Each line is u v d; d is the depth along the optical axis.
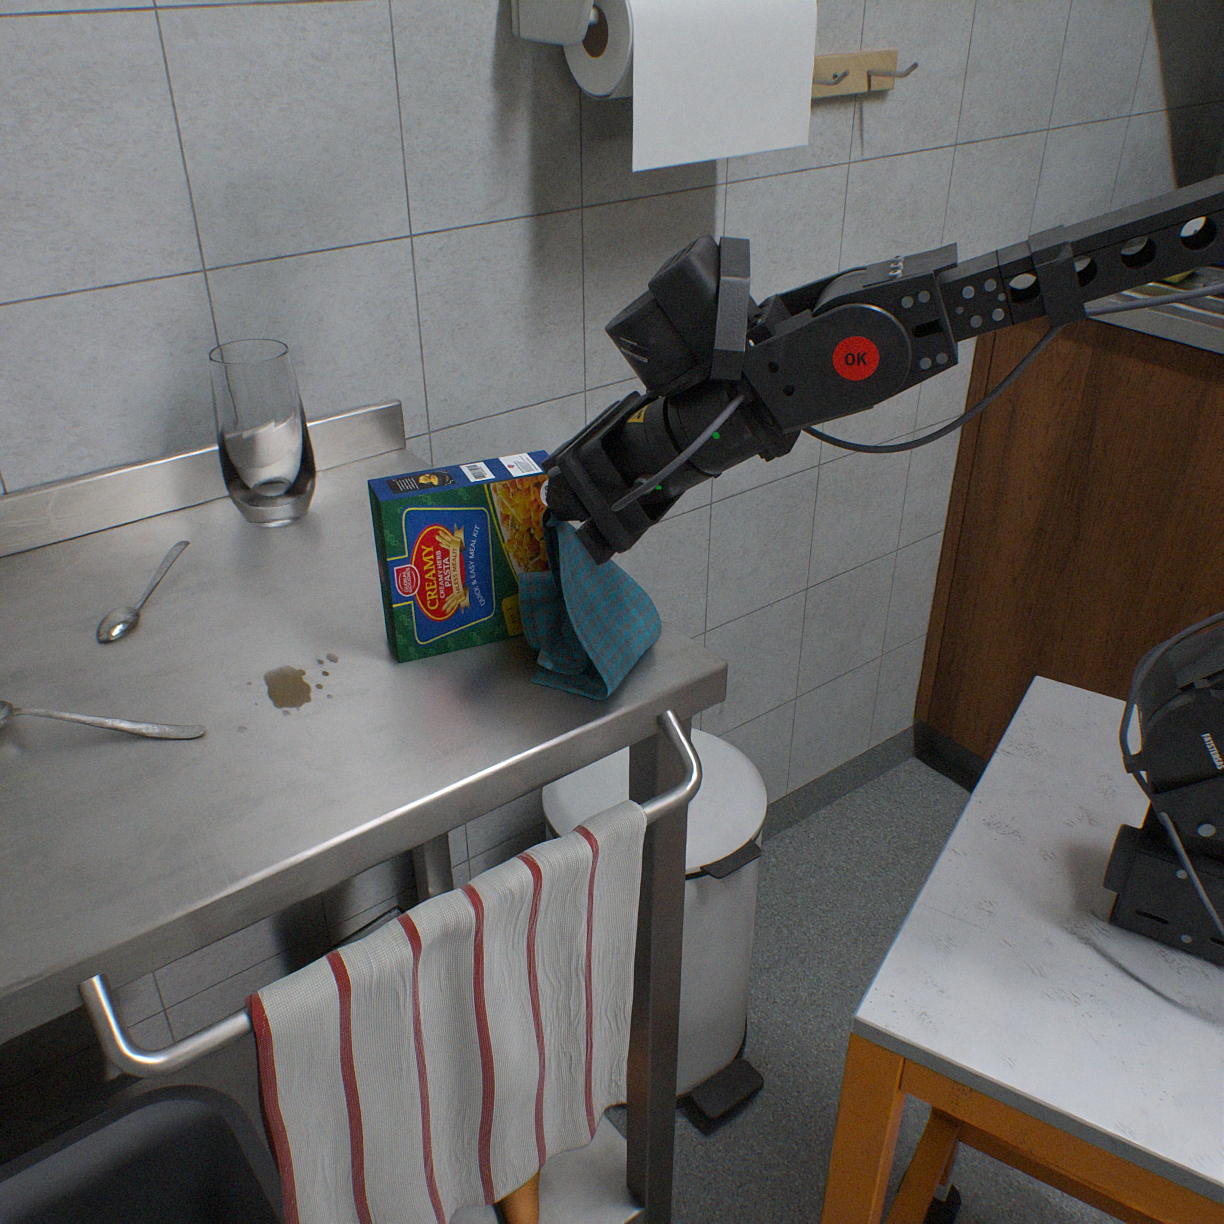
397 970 0.663
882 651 1.894
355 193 1.030
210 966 1.305
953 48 1.409
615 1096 0.895
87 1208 1.078
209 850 0.662
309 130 0.982
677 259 0.630
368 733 0.755
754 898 1.412
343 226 1.036
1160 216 0.551
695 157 1.068
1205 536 1.497
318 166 0.999
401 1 0.983
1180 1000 0.695
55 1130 1.228
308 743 0.746
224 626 0.869
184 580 0.928
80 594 0.910
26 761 0.732
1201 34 1.710
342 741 0.748
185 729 0.756
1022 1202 1.385
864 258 1.470
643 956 0.972
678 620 1.547
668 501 0.718
